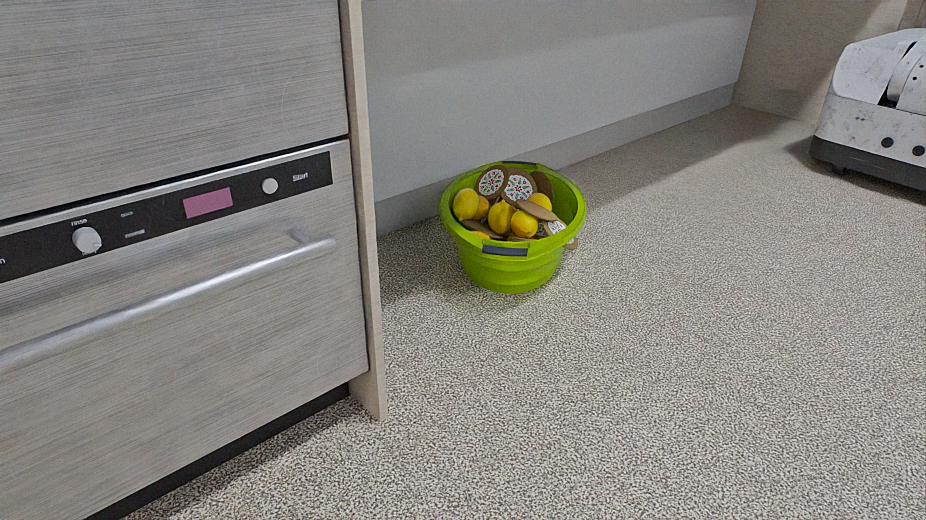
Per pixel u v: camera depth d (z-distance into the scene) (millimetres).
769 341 1191
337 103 717
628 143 2123
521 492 880
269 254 737
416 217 1575
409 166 1480
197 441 775
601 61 1824
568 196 1431
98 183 578
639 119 2110
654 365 1123
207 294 634
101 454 692
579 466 922
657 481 901
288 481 888
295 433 966
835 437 982
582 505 863
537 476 904
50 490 668
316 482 887
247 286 734
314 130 711
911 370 1126
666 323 1234
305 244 704
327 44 679
